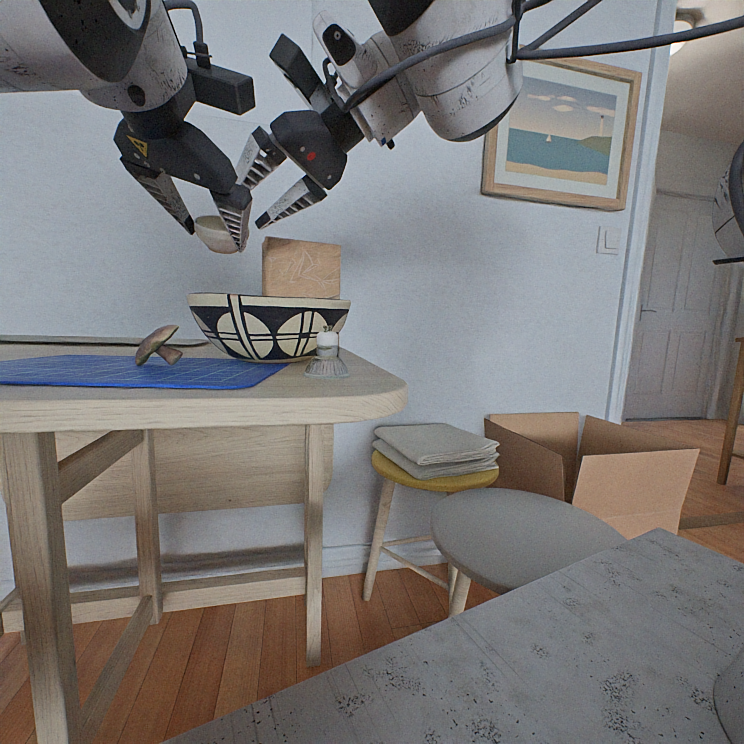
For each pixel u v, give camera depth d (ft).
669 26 3.697
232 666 2.726
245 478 3.243
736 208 0.728
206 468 3.155
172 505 3.137
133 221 2.940
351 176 3.261
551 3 3.434
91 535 3.213
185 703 2.451
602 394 4.222
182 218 1.511
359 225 3.338
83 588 3.229
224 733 0.688
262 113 3.033
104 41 0.612
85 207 2.855
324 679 0.799
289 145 1.293
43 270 2.854
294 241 2.104
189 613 3.206
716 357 11.465
